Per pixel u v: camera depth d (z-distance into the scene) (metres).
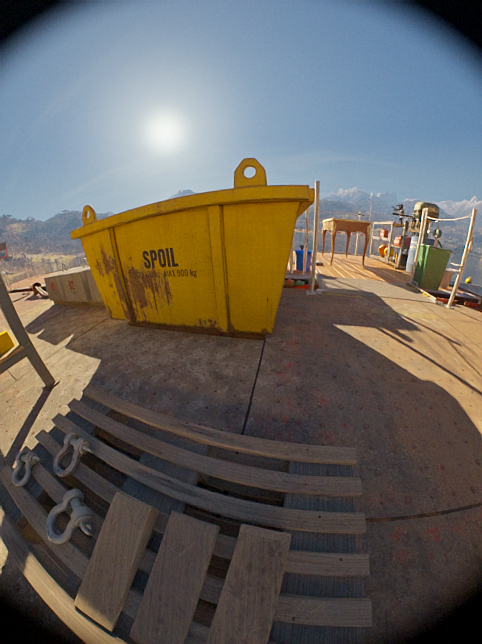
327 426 0.501
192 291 0.823
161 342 0.992
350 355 0.799
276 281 0.706
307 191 0.492
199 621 0.086
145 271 0.836
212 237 0.657
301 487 0.259
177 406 0.609
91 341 1.022
